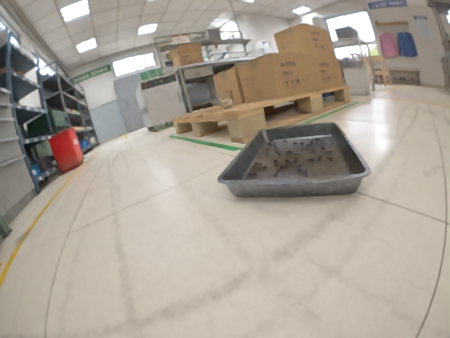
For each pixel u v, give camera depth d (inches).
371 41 132.56
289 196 13.26
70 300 7.15
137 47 201.35
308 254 8.18
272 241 9.87
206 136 44.16
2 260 10.09
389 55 116.65
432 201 6.52
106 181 31.01
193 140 43.56
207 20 182.06
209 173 21.88
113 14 102.57
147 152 45.95
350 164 13.67
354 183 10.44
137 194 21.35
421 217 6.25
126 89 197.88
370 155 15.18
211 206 15.10
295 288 6.67
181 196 18.10
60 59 124.04
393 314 3.21
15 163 31.48
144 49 207.67
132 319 6.42
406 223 6.68
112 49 173.31
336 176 10.48
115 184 27.64
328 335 4.05
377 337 2.81
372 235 7.40
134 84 201.32
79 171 54.74
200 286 8.11
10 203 24.90
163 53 223.77
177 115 101.68
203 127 44.38
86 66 174.42
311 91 38.67
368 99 48.75
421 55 81.28
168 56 112.99
